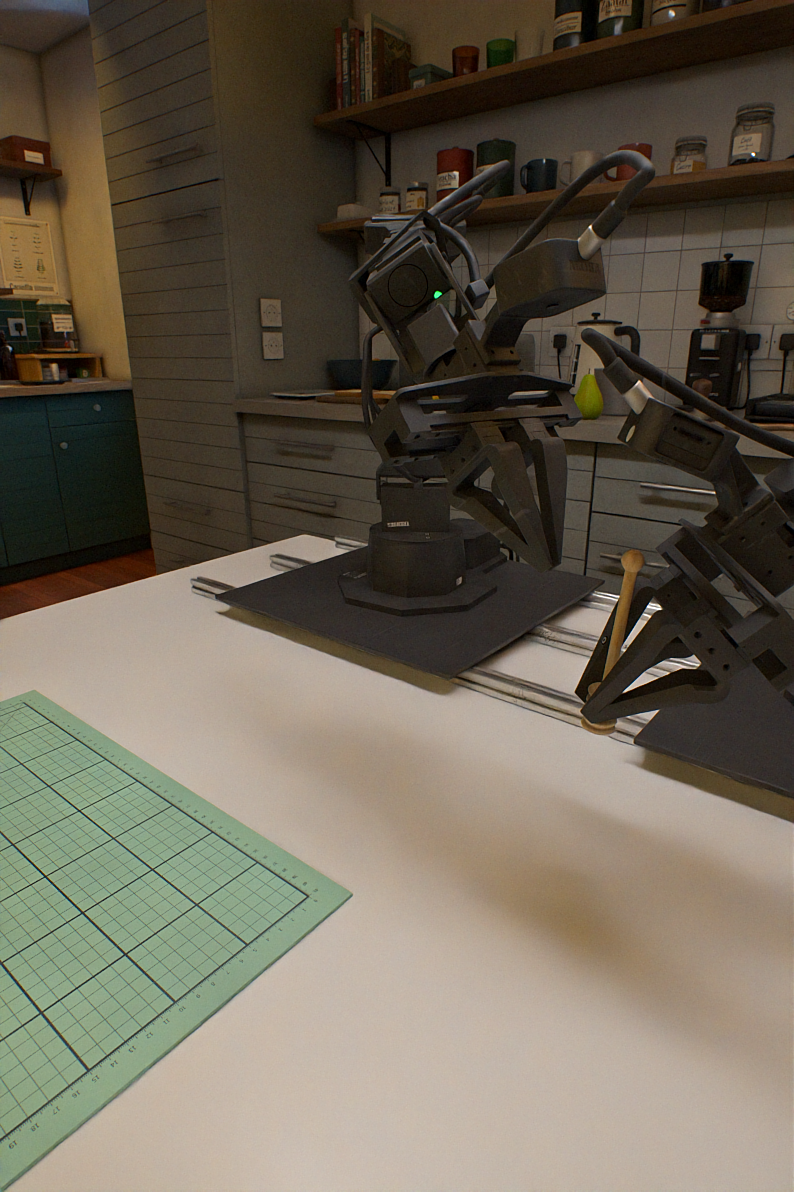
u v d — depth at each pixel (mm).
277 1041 350
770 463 1301
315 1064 338
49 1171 291
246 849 482
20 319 3500
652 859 475
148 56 2002
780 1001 369
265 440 2168
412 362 453
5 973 383
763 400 1545
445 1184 287
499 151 1882
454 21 2009
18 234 3414
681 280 1824
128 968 388
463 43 2012
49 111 3365
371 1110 317
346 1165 295
